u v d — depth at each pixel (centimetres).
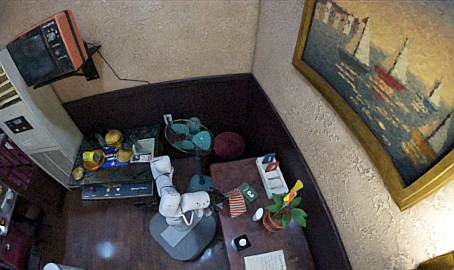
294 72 76.6
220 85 138.7
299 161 80.4
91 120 137.3
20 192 92.8
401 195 25.5
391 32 24.4
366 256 36.2
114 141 111.0
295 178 87.7
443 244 11.5
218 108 157.0
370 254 34.7
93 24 82.1
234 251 72.4
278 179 93.8
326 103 58.5
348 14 35.8
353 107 43.5
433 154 18.5
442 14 9.6
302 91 73.3
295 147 83.4
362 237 40.0
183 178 186.8
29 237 91.1
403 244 23.5
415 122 23.3
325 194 63.1
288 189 96.0
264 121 123.4
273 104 106.2
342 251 47.1
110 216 152.2
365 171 41.8
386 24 24.9
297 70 73.8
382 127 33.8
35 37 45.0
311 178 71.0
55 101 106.9
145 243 137.0
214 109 157.1
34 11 58.2
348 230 47.5
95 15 78.3
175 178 186.7
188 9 91.1
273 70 97.8
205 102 149.2
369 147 36.9
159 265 123.7
